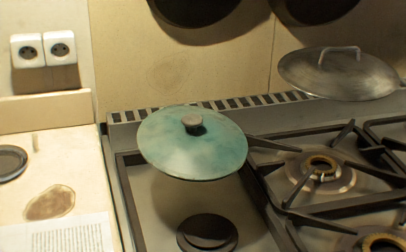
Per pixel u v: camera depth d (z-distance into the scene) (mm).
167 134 1031
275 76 1357
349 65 1056
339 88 1001
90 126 1275
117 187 1137
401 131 1373
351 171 1218
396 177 1139
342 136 1272
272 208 1061
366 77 1024
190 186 1162
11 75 1184
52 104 1224
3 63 1165
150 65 1243
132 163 1214
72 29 1168
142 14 1173
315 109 1371
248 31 1268
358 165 1166
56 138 1228
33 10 1123
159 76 1265
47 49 1139
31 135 1236
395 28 1381
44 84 1217
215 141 1015
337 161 1249
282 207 1067
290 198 1072
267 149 1289
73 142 1217
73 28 1167
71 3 1138
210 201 1123
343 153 1283
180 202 1117
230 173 963
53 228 981
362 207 1096
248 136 1251
